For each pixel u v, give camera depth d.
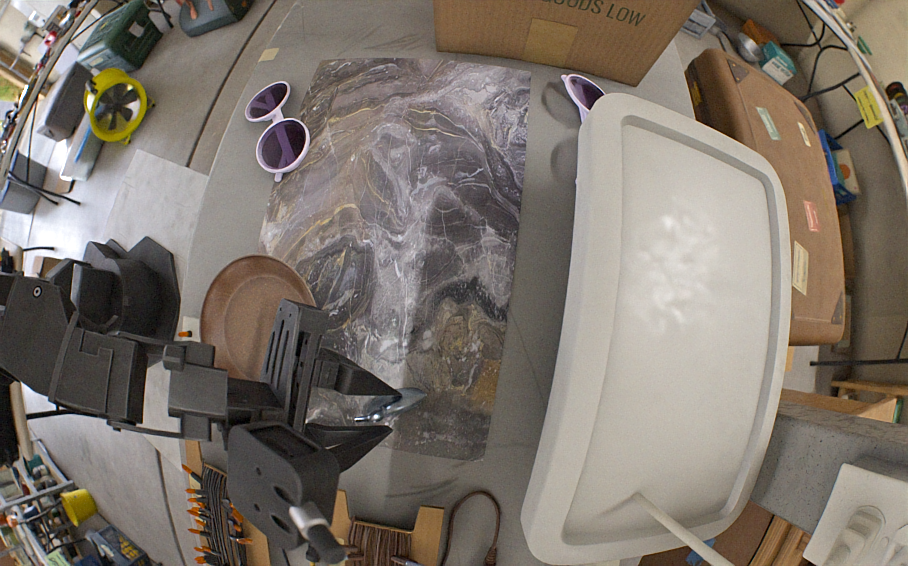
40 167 1.047
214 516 0.219
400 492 0.264
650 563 0.343
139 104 1.021
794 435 0.142
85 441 0.919
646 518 0.149
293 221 0.290
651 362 0.161
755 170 0.169
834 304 0.334
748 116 0.370
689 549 0.280
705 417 0.156
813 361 0.958
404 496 0.263
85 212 1.073
